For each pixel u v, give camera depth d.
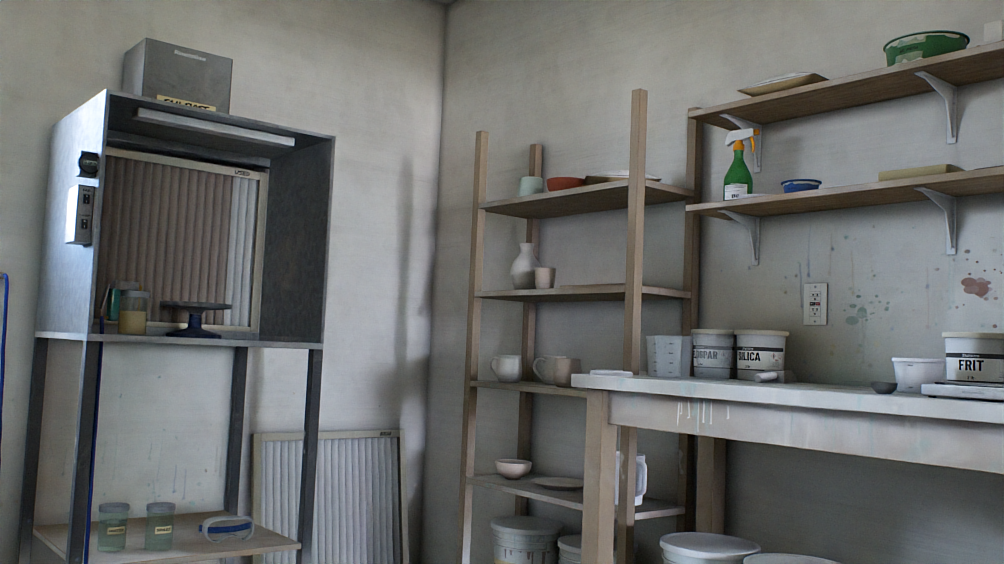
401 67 3.862
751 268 2.651
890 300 2.312
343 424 3.628
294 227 3.078
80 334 2.469
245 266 3.230
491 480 3.082
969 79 2.164
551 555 2.998
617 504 2.680
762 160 2.652
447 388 3.785
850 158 2.432
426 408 3.890
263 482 3.356
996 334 1.948
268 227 3.243
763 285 2.614
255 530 2.958
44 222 2.921
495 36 3.725
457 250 3.810
